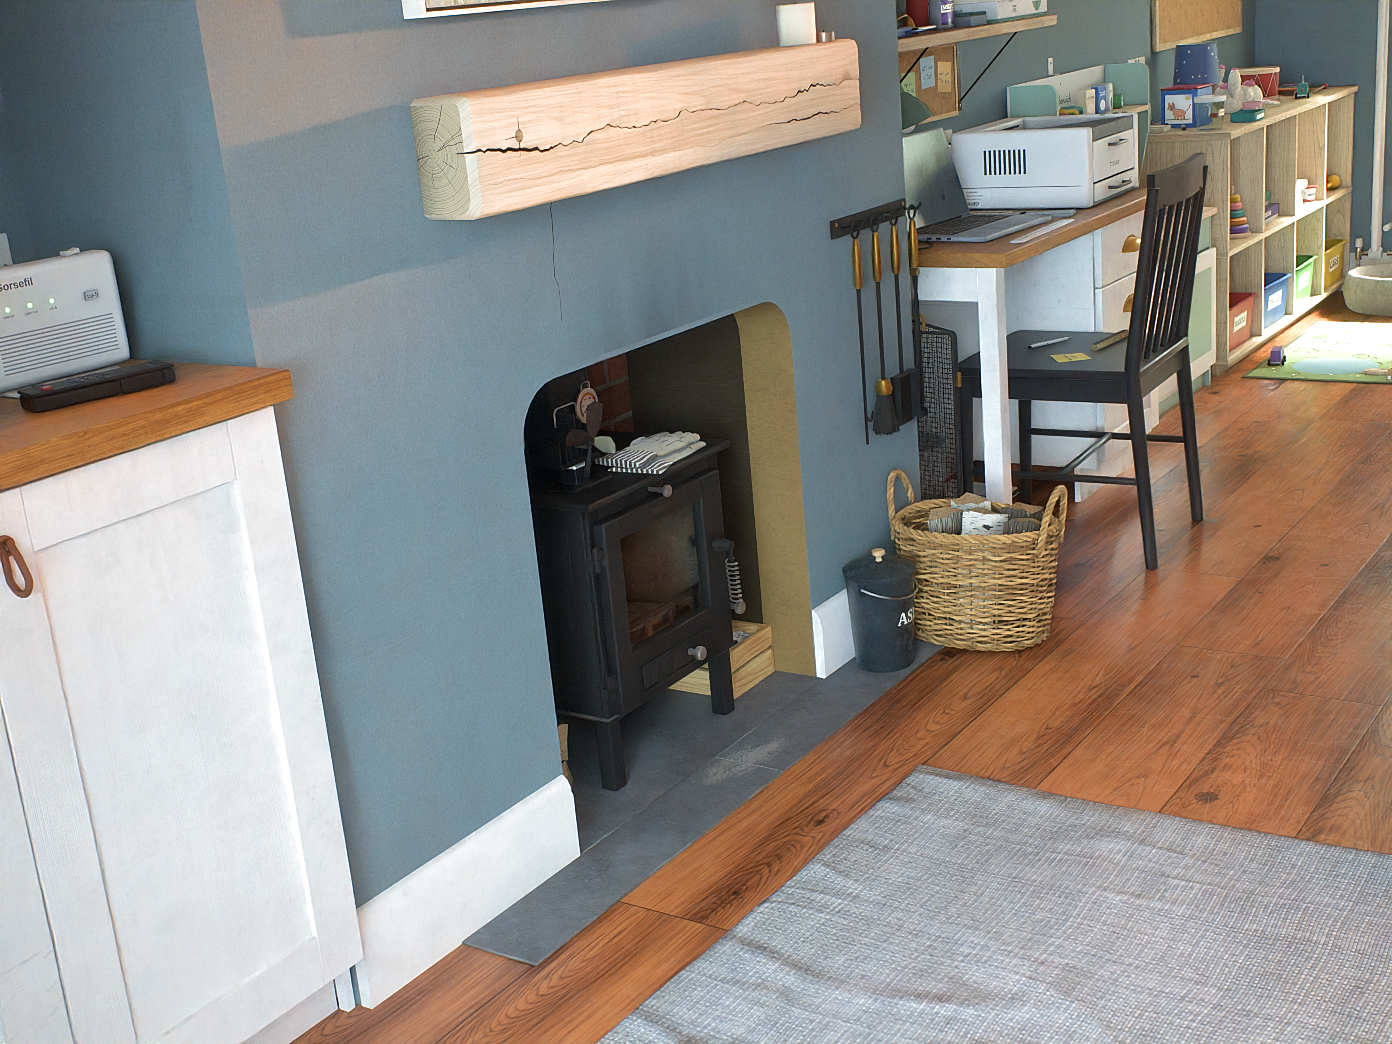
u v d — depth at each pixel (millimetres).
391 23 2349
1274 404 5220
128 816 2065
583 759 3201
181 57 2121
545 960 2553
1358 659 3346
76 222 2324
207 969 2189
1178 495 4441
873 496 3618
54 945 1990
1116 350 4032
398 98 2372
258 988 2252
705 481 3137
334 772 2391
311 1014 2436
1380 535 4015
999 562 3522
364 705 2427
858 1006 2361
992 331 3807
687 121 2767
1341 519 4148
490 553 2620
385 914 2480
